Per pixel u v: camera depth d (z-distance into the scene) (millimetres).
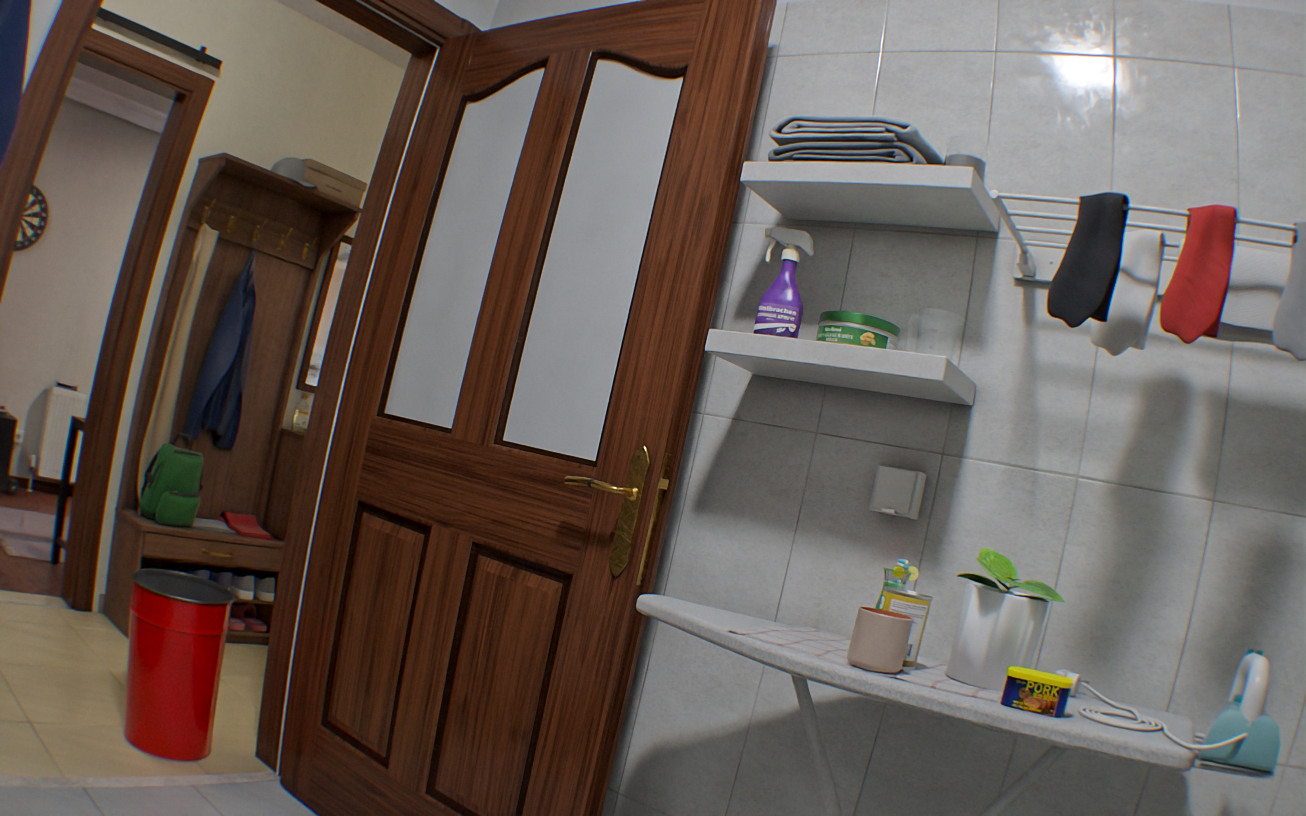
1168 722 1070
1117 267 1118
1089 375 1388
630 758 1757
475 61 2175
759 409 1737
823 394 1667
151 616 2029
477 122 2145
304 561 2263
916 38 1670
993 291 1510
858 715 1513
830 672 1172
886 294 1628
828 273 1703
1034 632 1179
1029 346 1457
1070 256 1135
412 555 1973
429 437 2000
